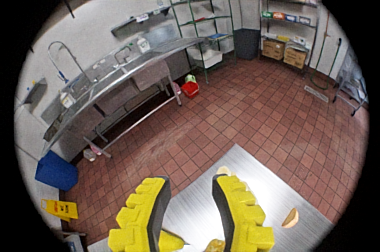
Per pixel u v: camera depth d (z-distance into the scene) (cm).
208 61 195.8
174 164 130.5
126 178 130.3
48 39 57.2
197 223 23.2
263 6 155.4
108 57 128.2
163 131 166.0
